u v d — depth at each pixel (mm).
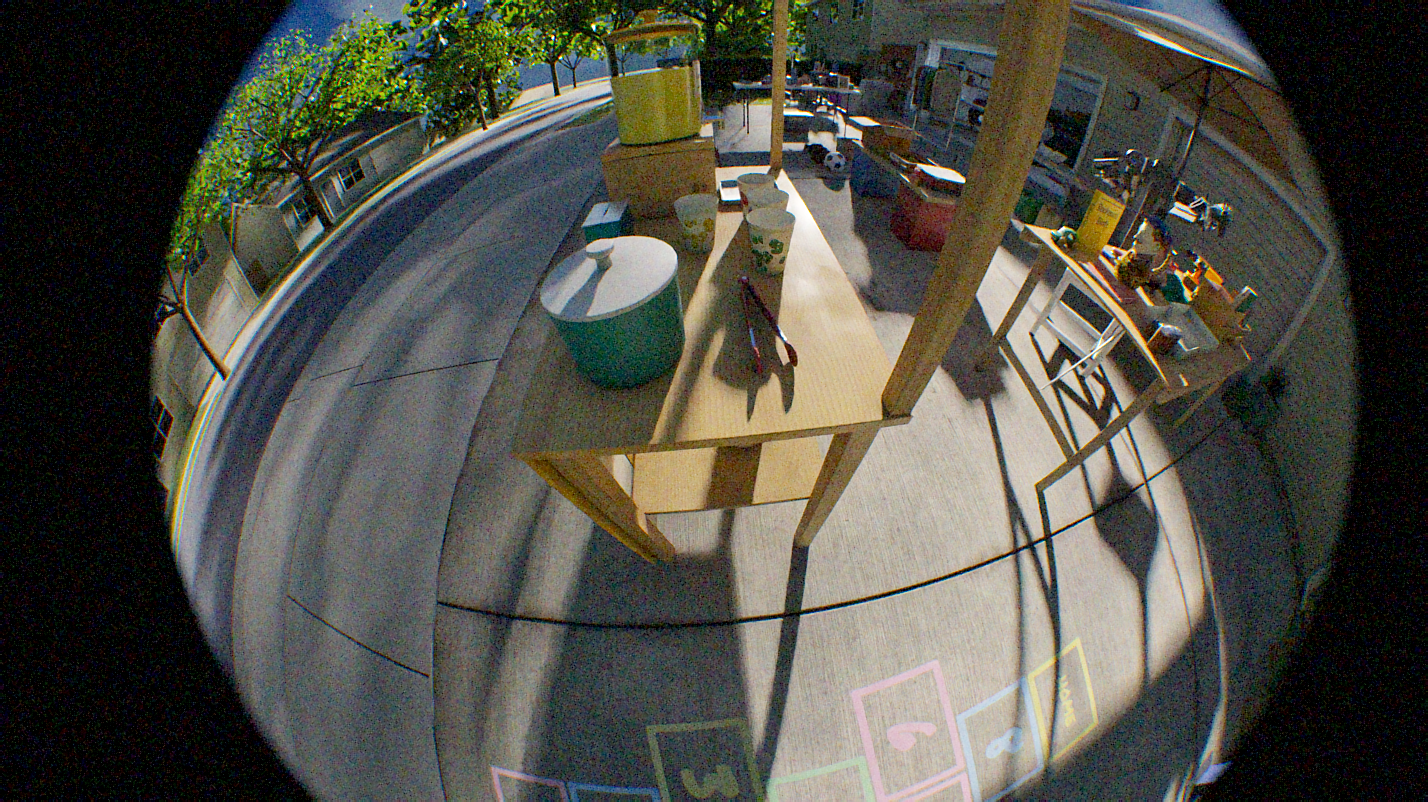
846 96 5743
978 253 226
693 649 830
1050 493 1088
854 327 497
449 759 427
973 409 1350
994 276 2035
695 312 514
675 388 426
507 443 1230
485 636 767
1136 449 1172
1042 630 773
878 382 433
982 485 1134
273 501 772
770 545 1033
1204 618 507
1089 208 765
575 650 794
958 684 718
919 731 641
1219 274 1475
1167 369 524
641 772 573
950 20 4097
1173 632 561
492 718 591
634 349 376
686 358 456
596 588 924
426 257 2424
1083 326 1590
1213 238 1430
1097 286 727
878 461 1212
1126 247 1051
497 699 640
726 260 605
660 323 380
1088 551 915
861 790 537
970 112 5749
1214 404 1333
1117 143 2274
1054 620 784
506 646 762
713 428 391
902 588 933
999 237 215
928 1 3940
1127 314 655
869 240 2214
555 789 480
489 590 868
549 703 672
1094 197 729
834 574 972
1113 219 740
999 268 2117
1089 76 2121
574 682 730
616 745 621
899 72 6664
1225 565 608
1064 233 841
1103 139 2464
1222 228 412
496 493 1093
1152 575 770
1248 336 1186
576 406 407
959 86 3370
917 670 765
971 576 933
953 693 702
